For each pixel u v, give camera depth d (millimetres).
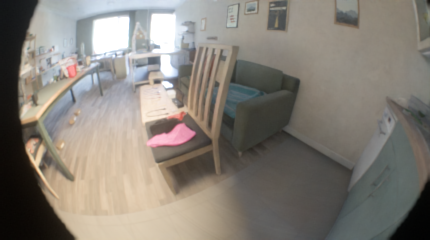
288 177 999
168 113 1113
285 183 938
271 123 1258
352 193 514
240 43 2167
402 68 455
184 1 4138
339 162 1069
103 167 724
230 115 1130
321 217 551
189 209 673
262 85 1538
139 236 334
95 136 1021
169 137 764
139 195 653
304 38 1295
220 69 1962
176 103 1230
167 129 798
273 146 1410
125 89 2484
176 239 422
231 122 1174
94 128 1132
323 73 1198
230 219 638
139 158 1000
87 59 1541
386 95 646
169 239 406
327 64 1144
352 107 971
